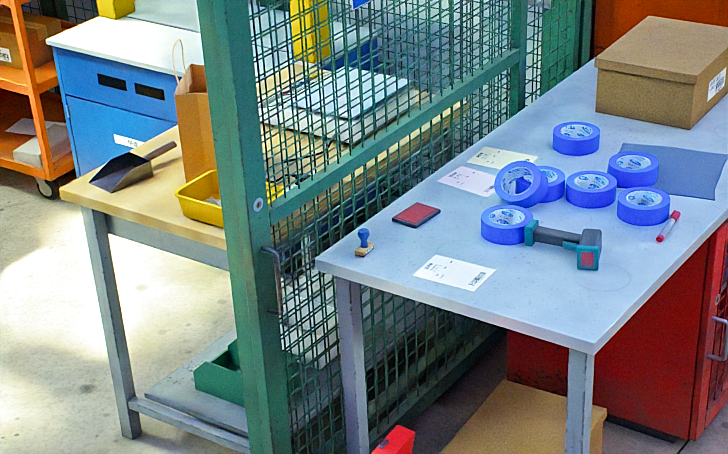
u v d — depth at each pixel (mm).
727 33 3788
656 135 3631
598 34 4551
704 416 3780
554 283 3009
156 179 3515
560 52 4299
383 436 3784
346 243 3194
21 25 4760
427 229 3238
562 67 4322
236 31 2744
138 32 4686
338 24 4688
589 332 2839
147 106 4573
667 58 3655
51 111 5615
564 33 4258
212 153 3409
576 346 2836
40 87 4918
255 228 2994
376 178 3382
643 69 3622
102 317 3717
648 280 3007
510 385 3767
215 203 3377
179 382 3894
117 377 3818
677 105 3631
